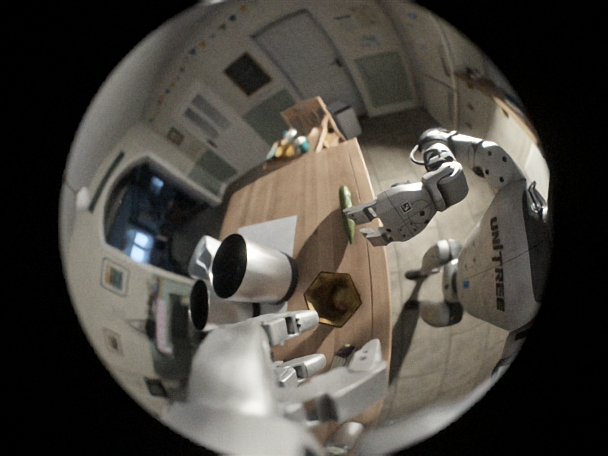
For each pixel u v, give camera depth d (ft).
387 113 5.850
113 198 5.871
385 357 0.711
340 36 2.650
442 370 1.380
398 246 3.603
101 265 2.218
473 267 0.520
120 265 3.440
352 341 0.893
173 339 4.696
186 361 4.561
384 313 0.884
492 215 0.359
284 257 1.373
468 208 2.726
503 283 0.211
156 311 3.855
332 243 1.345
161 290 4.396
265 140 7.913
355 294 0.758
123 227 13.051
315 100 3.268
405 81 3.975
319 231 1.466
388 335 0.790
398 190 0.602
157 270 5.500
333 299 1.032
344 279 0.848
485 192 2.415
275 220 1.843
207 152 8.209
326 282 0.928
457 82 1.418
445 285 1.055
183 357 4.565
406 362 2.109
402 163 4.456
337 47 3.182
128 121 2.876
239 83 4.643
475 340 1.232
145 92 2.494
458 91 1.676
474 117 1.718
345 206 1.293
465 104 1.764
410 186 0.586
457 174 0.408
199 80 3.858
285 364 0.355
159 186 10.532
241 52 3.169
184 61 2.456
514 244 0.184
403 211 0.606
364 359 0.200
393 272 3.403
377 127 5.765
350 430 0.306
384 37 2.173
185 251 7.783
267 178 2.383
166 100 4.048
